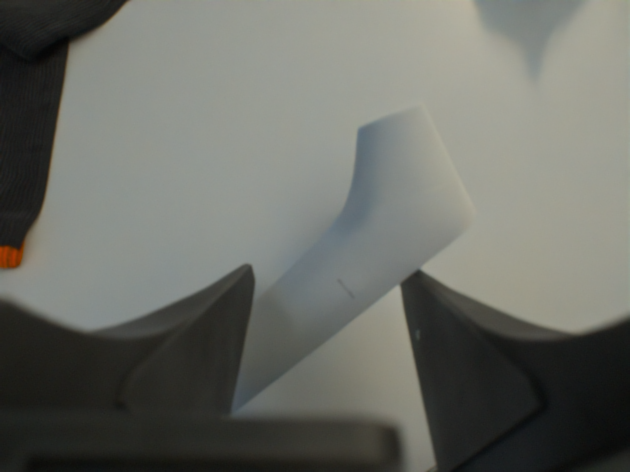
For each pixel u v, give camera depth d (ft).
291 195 0.707
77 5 0.766
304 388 0.636
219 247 0.685
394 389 0.637
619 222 0.701
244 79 0.757
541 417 0.202
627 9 0.799
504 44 0.778
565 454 0.183
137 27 0.780
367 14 0.791
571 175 0.720
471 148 0.730
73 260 0.678
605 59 0.773
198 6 0.791
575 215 0.703
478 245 0.690
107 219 0.694
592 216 0.703
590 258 0.687
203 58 0.766
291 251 0.685
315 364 0.644
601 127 0.741
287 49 0.772
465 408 0.298
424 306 0.395
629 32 0.787
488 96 0.753
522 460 0.223
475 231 0.695
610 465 0.170
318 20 0.787
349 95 0.751
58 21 0.739
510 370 0.225
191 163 0.718
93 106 0.741
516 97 0.753
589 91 0.757
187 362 0.291
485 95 0.754
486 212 0.703
